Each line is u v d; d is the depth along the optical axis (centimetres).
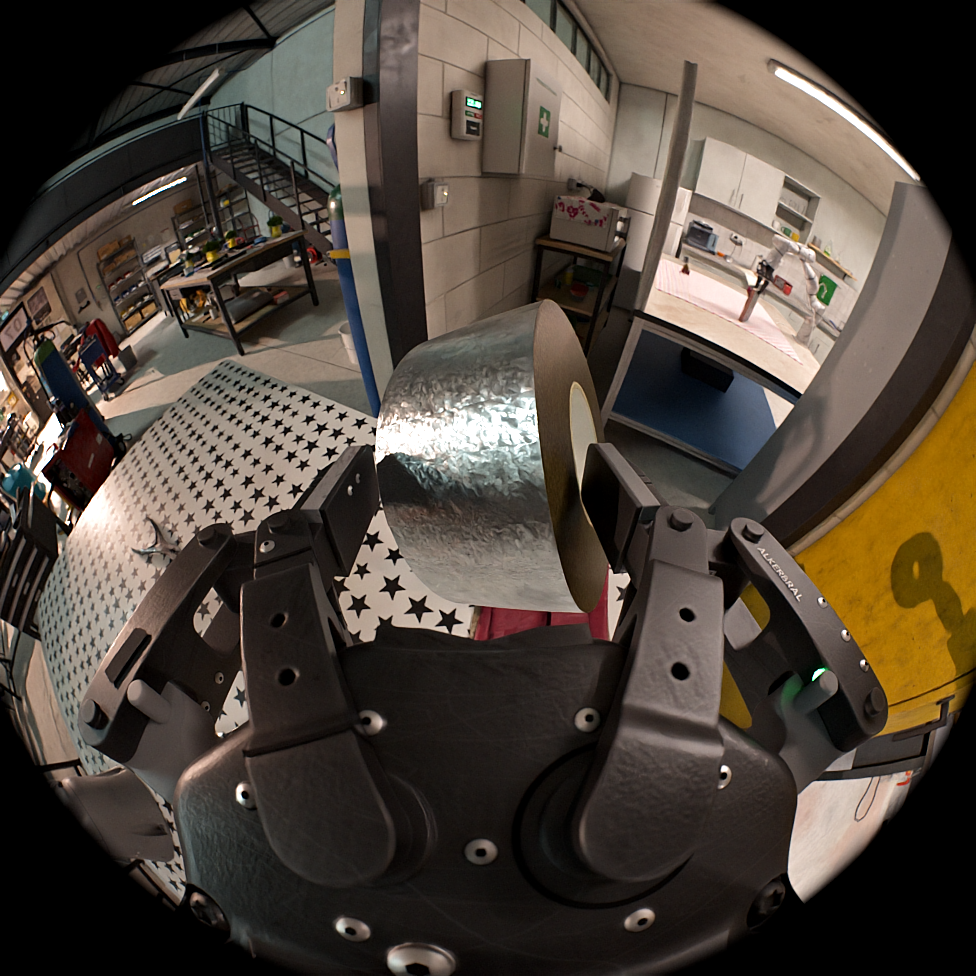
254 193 279.1
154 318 374.8
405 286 70.2
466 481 8.6
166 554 45.5
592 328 164.7
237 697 34.4
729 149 113.7
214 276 157.3
